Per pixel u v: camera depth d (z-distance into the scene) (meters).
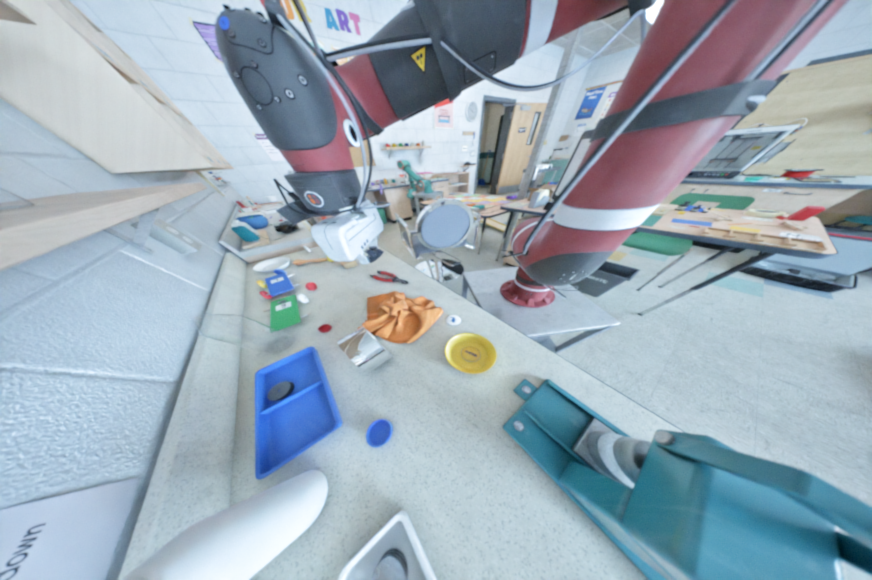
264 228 1.123
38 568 0.137
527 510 0.206
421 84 0.224
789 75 1.385
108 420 0.213
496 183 4.723
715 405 0.773
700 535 0.107
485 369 0.324
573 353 1.005
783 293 1.293
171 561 0.113
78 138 0.466
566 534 0.192
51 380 0.200
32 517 0.147
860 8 2.200
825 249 0.603
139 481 0.200
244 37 0.137
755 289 1.343
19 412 0.173
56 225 0.122
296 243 0.921
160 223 0.489
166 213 0.615
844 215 1.546
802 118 1.297
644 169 0.162
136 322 0.309
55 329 0.229
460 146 3.426
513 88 0.203
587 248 0.242
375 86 0.230
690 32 0.112
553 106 1.072
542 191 1.230
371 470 0.240
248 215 1.118
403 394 0.315
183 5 1.372
